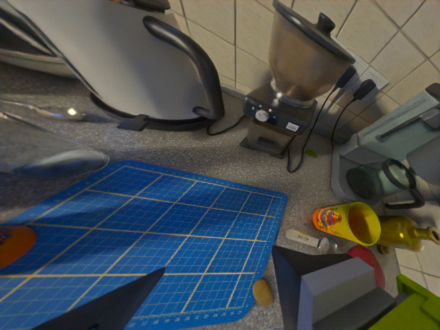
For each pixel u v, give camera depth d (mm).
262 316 169
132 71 158
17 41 201
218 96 200
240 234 206
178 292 148
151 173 197
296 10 227
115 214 159
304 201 298
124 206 166
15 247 114
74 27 119
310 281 52
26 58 172
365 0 208
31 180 147
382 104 371
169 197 191
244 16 243
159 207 180
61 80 214
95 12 115
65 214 143
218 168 251
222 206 216
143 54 150
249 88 380
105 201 161
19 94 182
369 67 286
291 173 328
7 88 180
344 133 510
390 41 248
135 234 157
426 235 224
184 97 215
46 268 122
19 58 171
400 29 233
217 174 243
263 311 172
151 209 176
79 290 123
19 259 119
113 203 163
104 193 165
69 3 108
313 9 223
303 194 308
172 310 140
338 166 376
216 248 183
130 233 156
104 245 143
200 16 250
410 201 373
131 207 168
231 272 177
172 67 176
